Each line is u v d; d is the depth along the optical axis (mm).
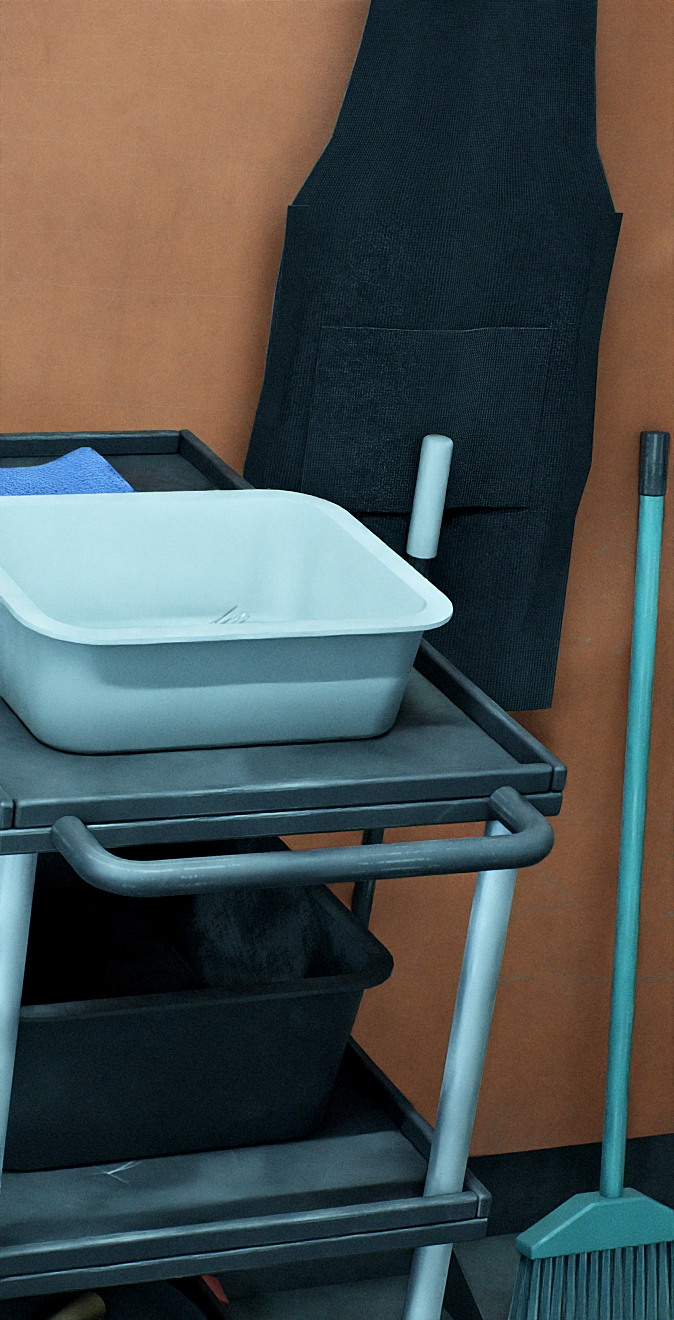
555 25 3145
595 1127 3736
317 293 3151
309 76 3115
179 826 2427
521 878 3564
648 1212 3546
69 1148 2654
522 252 3221
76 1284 2544
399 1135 2782
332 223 3129
